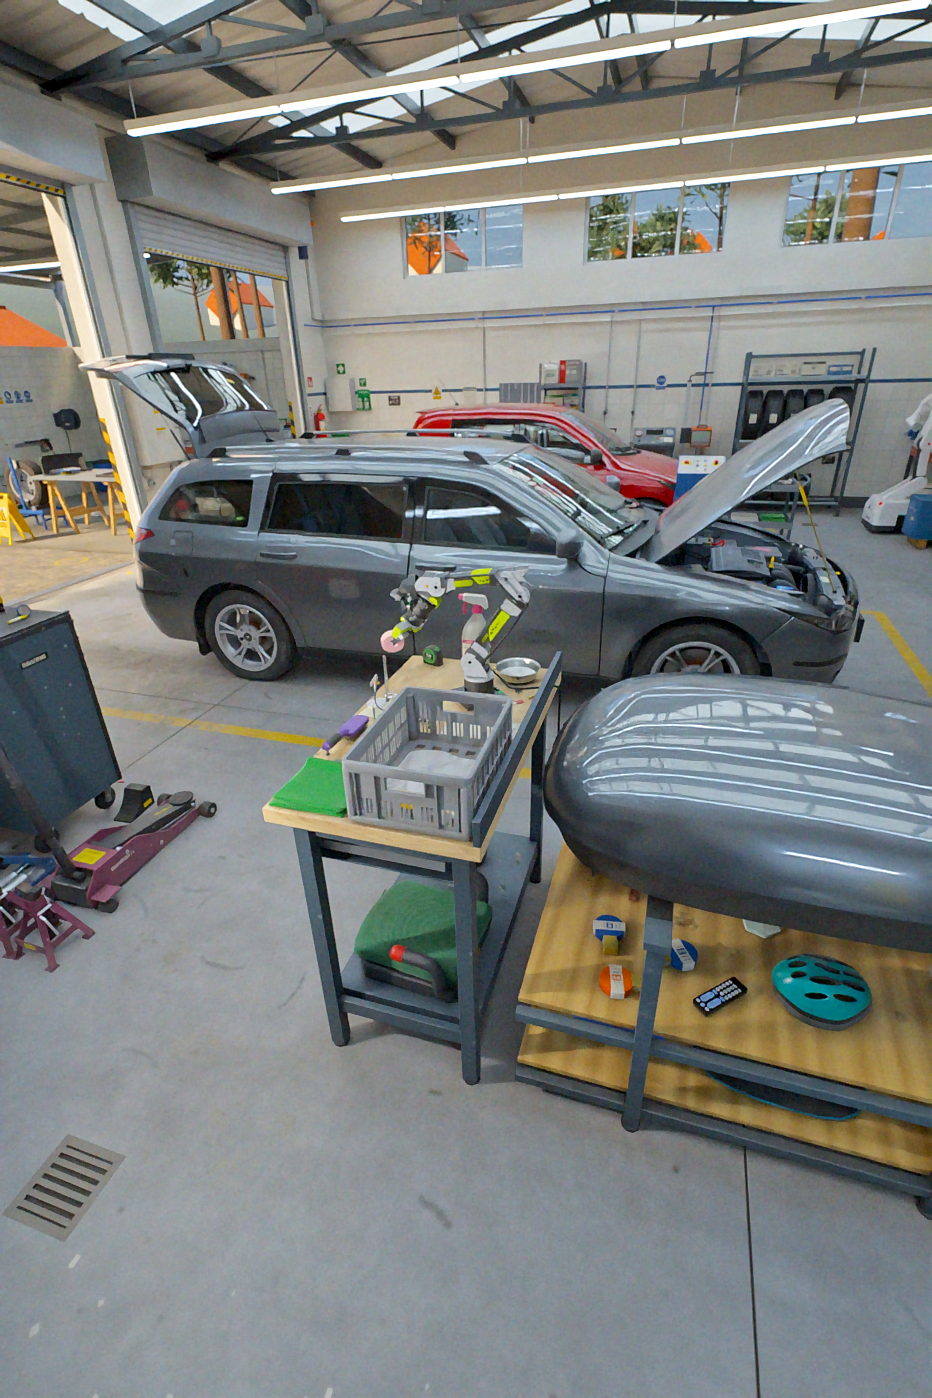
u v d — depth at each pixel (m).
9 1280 1.491
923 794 1.322
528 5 5.965
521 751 1.729
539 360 9.402
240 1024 2.065
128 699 4.204
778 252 8.065
